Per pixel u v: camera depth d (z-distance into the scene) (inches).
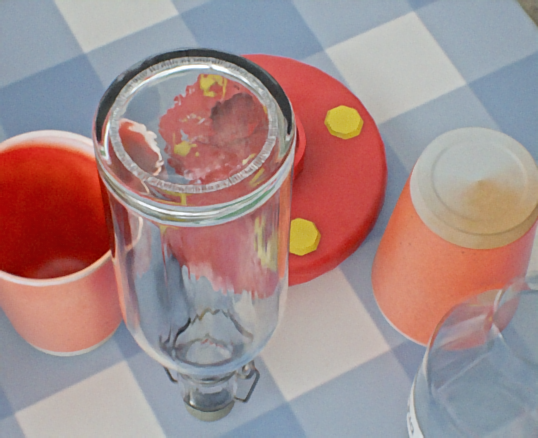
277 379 26.52
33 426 25.91
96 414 26.06
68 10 30.72
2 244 25.73
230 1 30.98
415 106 29.73
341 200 27.36
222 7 30.89
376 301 27.30
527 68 30.31
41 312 24.06
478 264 24.17
